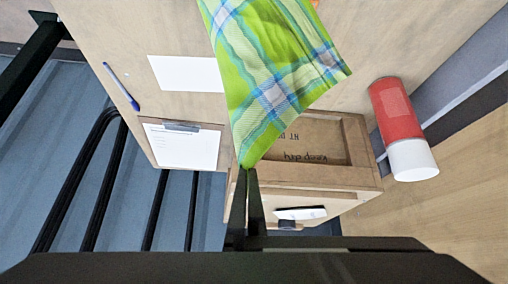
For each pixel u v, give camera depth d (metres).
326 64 0.177
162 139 0.734
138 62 0.476
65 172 1.182
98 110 1.382
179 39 0.429
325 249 0.064
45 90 1.412
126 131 1.259
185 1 0.369
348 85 0.524
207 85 0.530
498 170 0.379
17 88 1.182
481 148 0.405
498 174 0.378
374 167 0.536
